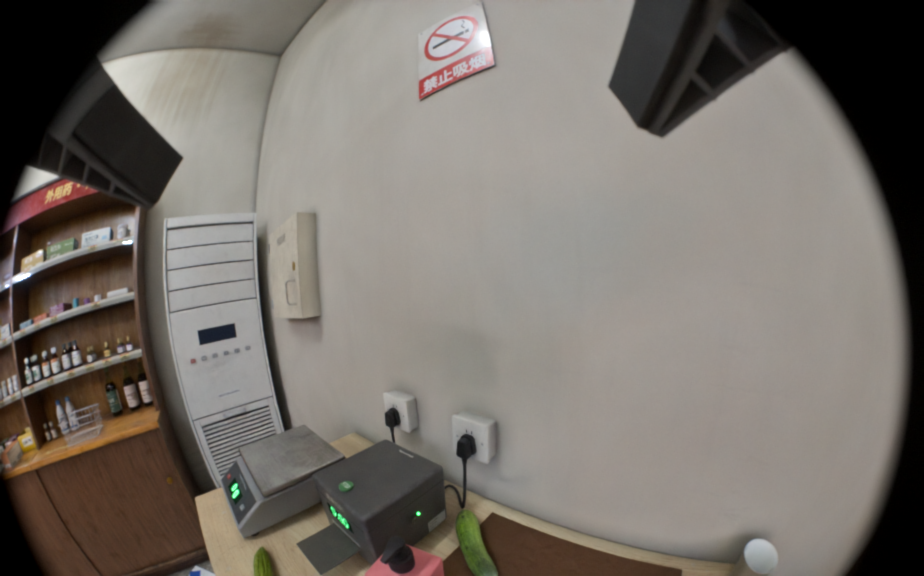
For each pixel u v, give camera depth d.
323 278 0.853
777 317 0.194
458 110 0.424
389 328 0.680
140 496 0.644
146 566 0.546
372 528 0.372
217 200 1.124
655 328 0.324
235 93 0.920
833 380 0.122
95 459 0.465
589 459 0.424
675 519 0.326
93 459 0.454
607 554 0.380
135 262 0.687
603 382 0.390
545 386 0.455
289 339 1.178
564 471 0.459
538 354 0.452
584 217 0.353
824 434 0.131
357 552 0.395
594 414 0.407
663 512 0.341
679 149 0.229
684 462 0.316
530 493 0.516
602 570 0.348
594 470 0.421
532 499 0.515
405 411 0.651
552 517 0.491
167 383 1.050
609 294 0.358
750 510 0.227
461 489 0.628
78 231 0.412
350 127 0.633
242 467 0.539
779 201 0.148
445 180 0.486
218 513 0.462
